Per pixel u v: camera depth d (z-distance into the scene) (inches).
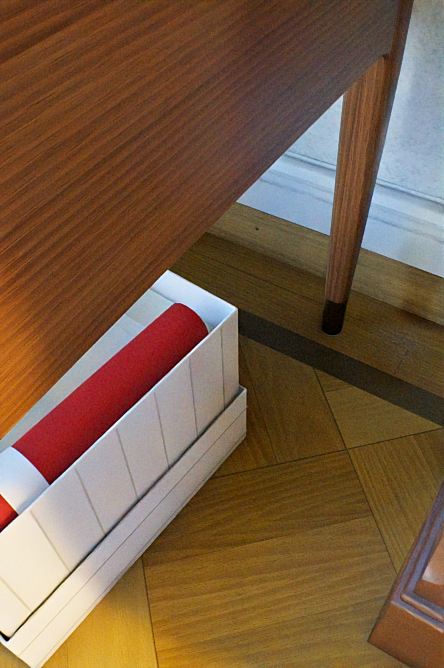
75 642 22.54
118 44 8.92
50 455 17.64
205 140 12.17
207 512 25.84
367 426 28.38
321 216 31.36
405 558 23.37
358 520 25.38
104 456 18.84
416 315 32.86
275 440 28.06
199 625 22.83
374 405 29.14
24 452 17.50
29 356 10.11
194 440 24.05
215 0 10.52
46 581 19.64
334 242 27.15
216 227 37.20
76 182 9.38
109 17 8.53
